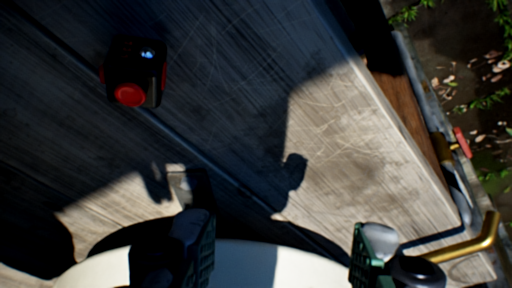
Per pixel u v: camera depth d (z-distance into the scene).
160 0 0.240
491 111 1.417
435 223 0.431
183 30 0.256
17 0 0.241
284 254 0.335
